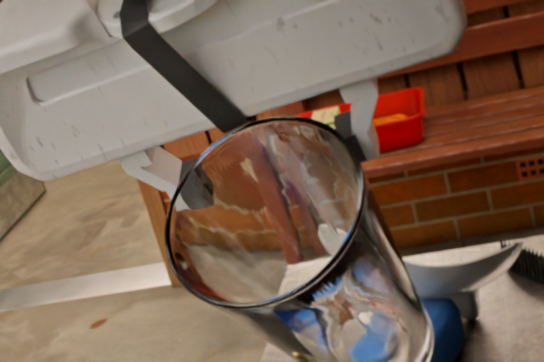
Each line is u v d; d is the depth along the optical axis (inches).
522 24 98.56
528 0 98.14
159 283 131.89
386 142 95.64
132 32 14.23
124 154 16.66
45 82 15.97
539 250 33.36
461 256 34.98
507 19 99.26
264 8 14.32
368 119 15.66
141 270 138.12
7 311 140.58
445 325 28.01
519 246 26.66
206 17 14.60
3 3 16.56
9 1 16.42
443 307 28.55
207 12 14.54
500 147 88.42
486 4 99.74
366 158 16.26
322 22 14.20
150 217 125.91
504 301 31.05
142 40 14.30
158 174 17.33
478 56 101.52
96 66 15.58
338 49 14.46
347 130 16.13
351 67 14.63
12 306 141.65
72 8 14.88
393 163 92.74
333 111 101.88
